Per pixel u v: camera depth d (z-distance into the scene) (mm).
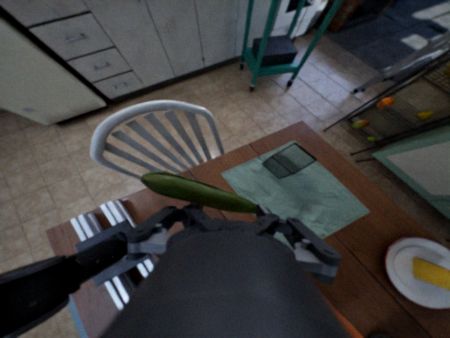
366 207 341
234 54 1376
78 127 1281
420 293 284
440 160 755
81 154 1204
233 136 1257
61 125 1287
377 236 323
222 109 1342
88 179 1140
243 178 361
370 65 1513
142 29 914
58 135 1256
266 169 368
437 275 268
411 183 936
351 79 1455
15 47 729
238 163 374
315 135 399
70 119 1269
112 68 1041
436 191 854
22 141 1238
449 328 275
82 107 1162
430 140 738
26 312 141
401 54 1563
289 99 1378
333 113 1332
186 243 53
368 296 290
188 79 1449
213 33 1118
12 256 978
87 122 1297
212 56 1293
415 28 1692
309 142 392
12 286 143
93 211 337
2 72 790
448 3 1842
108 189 1116
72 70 1066
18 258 975
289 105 1357
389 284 296
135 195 349
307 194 349
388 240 320
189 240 55
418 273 292
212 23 1052
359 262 308
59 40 804
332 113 1332
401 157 887
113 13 798
